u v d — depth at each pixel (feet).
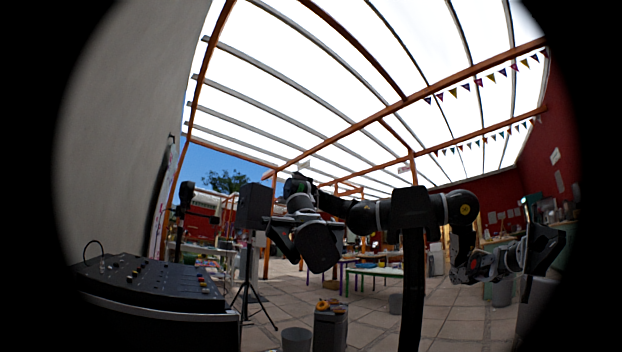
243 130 11.392
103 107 1.161
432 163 15.223
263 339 4.171
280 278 14.111
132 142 2.482
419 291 1.248
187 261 9.498
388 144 12.344
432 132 10.417
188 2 1.854
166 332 0.751
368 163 14.676
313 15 4.672
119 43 0.914
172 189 9.831
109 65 0.942
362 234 1.707
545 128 5.613
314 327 3.682
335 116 9.906
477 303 4.939
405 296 1.269
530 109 6.015
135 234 3.605
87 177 1.128
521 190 13.147
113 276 0.768
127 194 2.747
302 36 5.479
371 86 7.474
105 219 1.734
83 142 0.931
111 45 0.799
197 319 0.966
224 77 7.155
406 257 1.405
